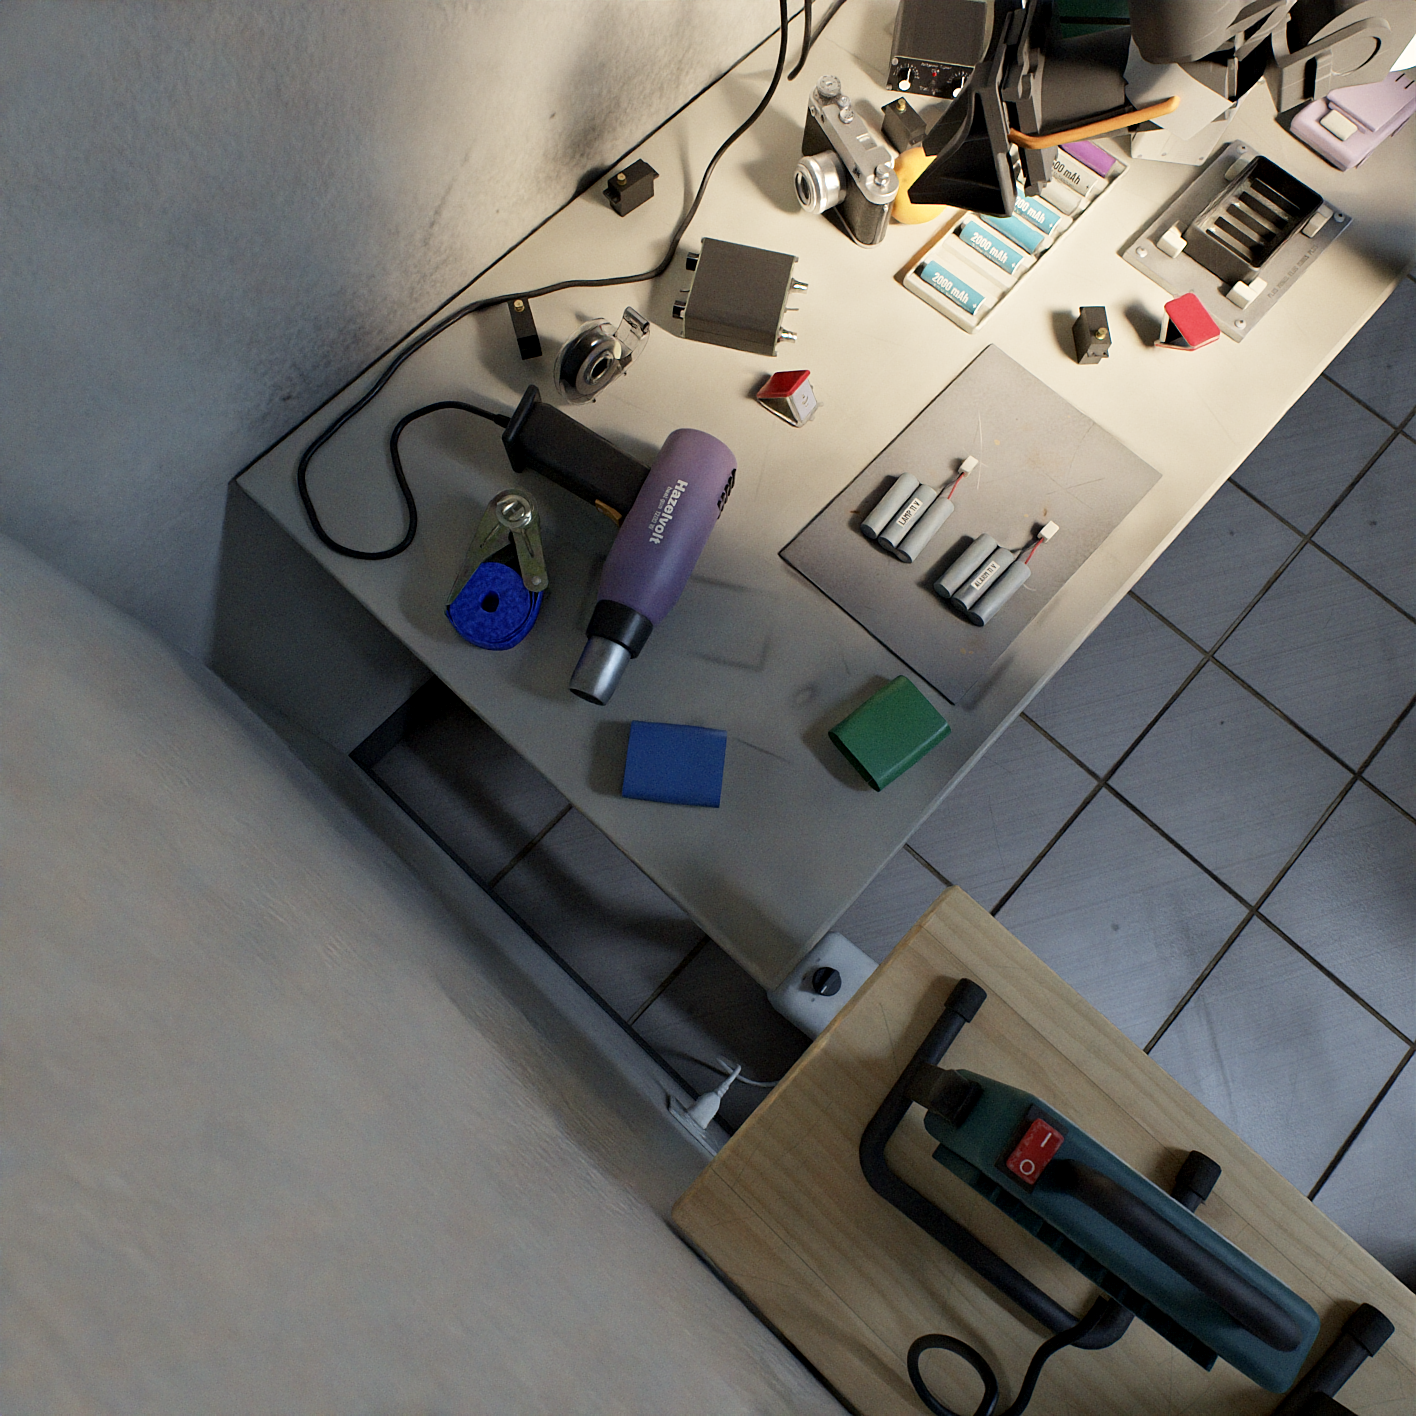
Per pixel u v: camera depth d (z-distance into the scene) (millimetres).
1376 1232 1419
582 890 1515
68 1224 186
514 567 838
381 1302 253
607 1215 498
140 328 686
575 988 1307
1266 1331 386
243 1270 218
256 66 619
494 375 886
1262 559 1697
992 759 1589
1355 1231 1419
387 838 1031
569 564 840
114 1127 223
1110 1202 399
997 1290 576
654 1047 1458
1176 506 871
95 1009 260
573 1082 728
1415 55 548
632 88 905
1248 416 897
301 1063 342
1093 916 1527
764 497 862
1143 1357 569
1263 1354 420
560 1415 281
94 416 708
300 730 1220
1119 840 1560
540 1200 430
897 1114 586
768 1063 1456
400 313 878
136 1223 202
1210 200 948
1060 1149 439
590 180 952
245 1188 246
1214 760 1599
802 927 765
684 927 1505
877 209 885
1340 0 516
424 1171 350
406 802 1544
